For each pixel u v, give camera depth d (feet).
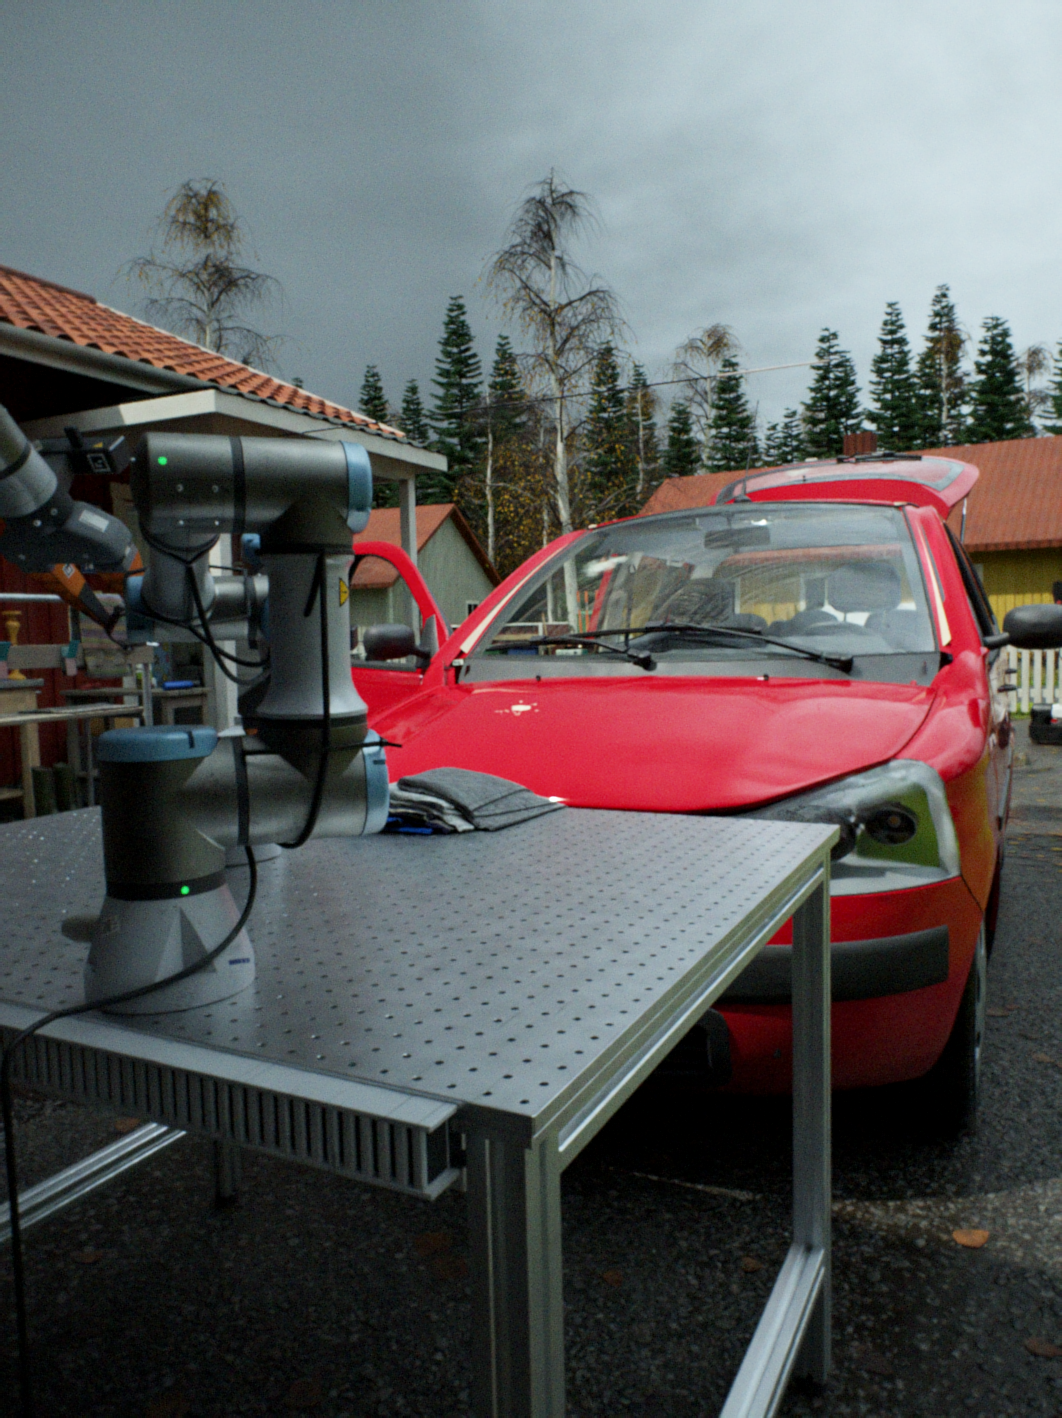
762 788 6.031
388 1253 5.794
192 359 26.968
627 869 3.806
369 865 3.977
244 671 26.252
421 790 4.765
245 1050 2.211
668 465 153.502
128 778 2.458
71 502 3.140
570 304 77.064
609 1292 5.406
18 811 21.310
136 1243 5.950
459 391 161.406
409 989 2.569
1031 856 15.182
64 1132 7.325
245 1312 5.315
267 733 2.625
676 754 6.501
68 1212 6.292
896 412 131.707
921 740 6.527
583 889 3.526
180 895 2.505
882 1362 4.836
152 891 2.481
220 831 2.552
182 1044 2.277
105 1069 2.278
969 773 6.408
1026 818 18.145
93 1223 6.166
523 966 2.725
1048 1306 5.211
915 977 5.958
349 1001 2.494
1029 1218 5.984
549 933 3.019
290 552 2.555
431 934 3.038
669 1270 5.579
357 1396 4.708
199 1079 2.148
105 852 2.525
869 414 162.353
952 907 6.156
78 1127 7.396
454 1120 1.964
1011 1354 4.876
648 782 6.254
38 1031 2.375
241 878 3.811
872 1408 4.561
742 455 129.501
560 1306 2.076
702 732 6.777
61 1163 6.888
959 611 8.193
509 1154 1.952
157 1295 5.471
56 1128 7.389
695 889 3.489
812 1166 4.592
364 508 2.646
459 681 9.753
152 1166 6.820
